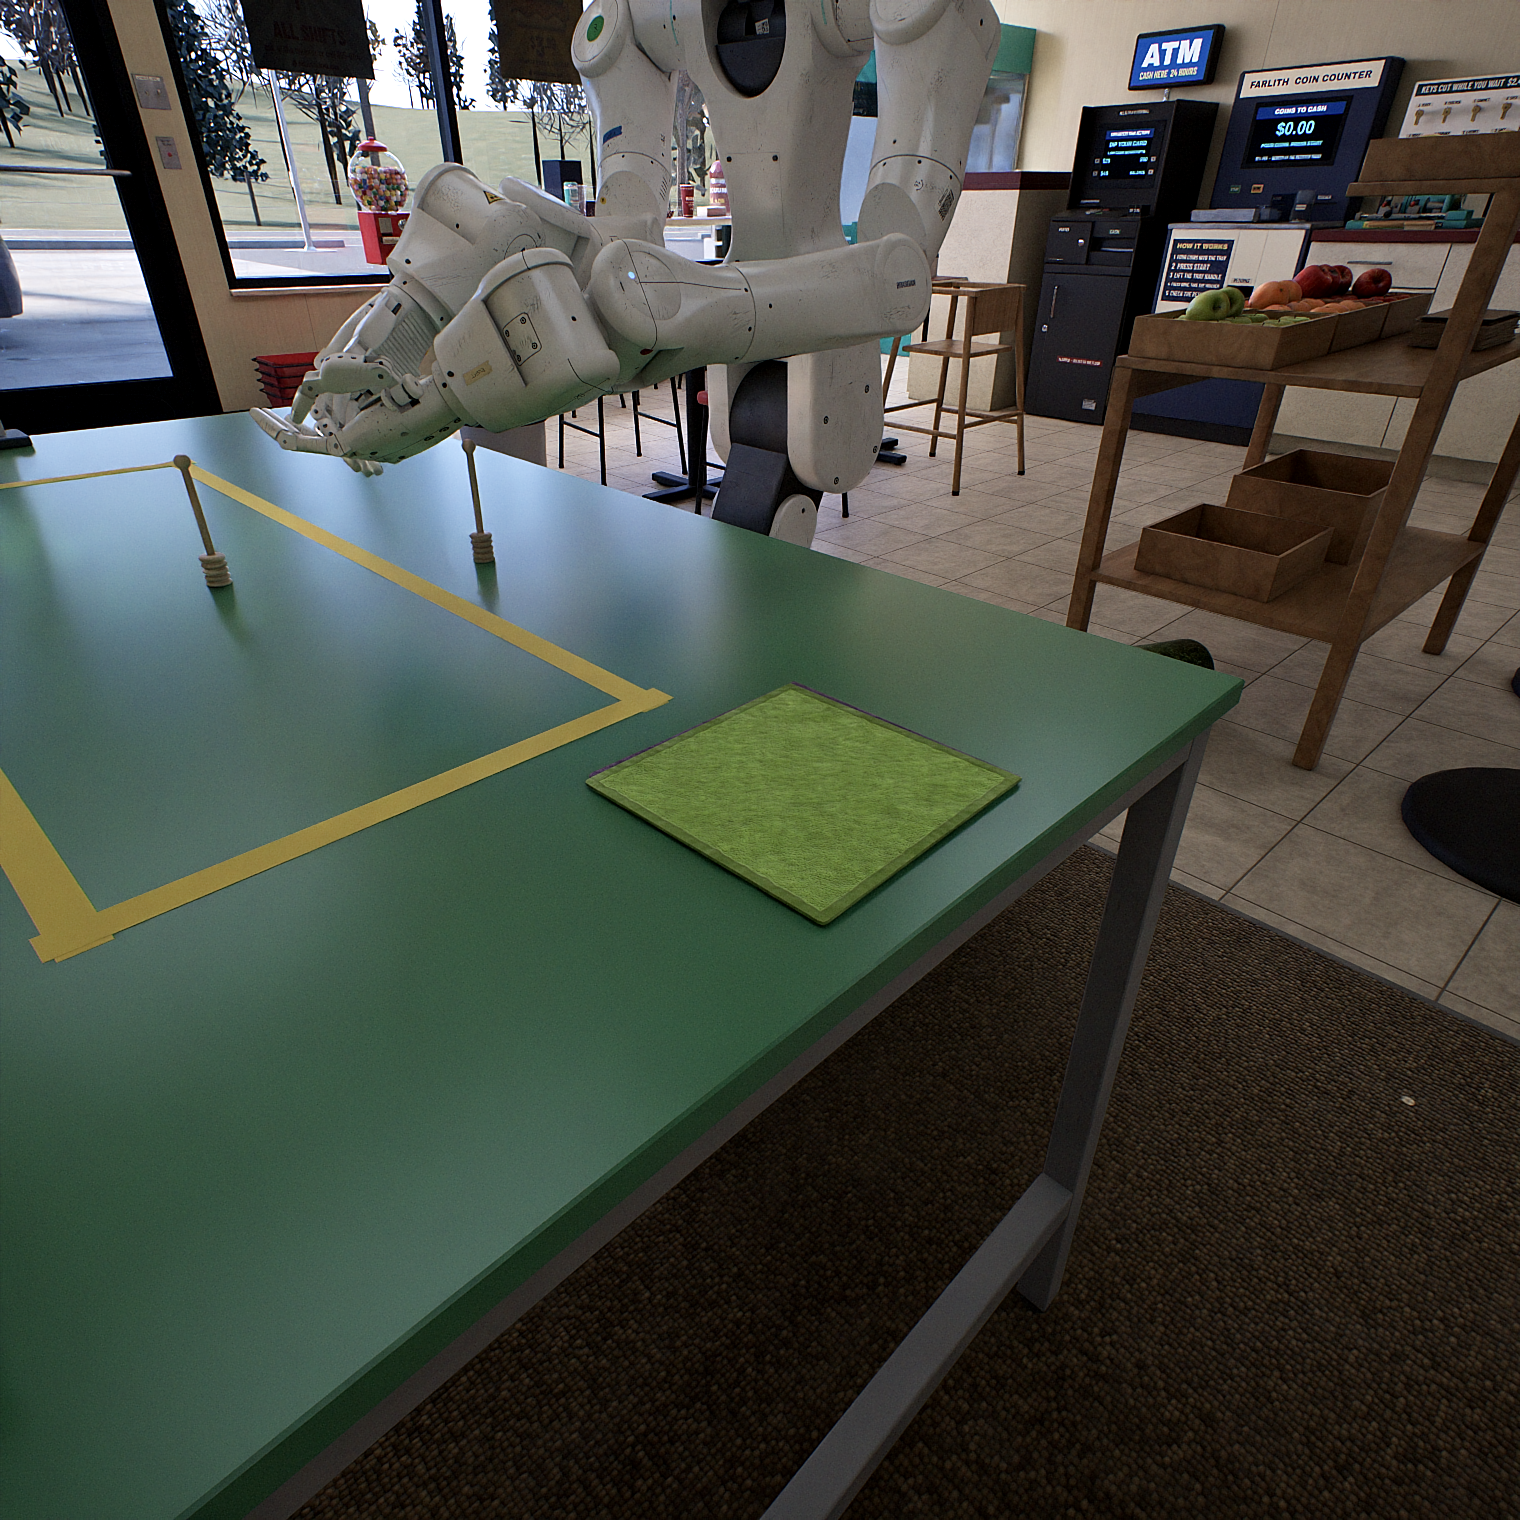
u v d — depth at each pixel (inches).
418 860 19.62
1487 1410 38.69
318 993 16.38
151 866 19.45
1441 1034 55.29
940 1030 54.98
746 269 32.13
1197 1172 47.28
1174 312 82.63
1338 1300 42.12
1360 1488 36.31
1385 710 90.24
